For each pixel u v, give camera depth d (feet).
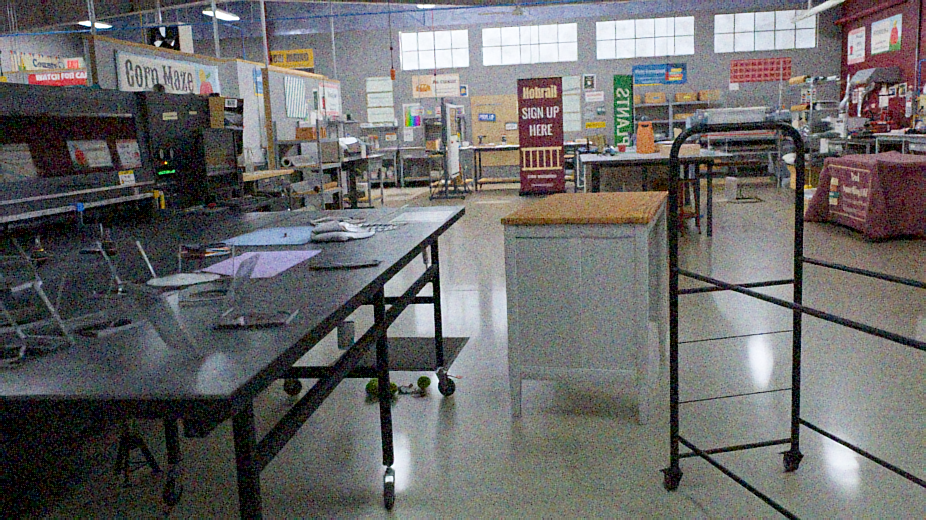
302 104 41.253
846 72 59.625
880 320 17.201
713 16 61.311
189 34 52.597
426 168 65.683
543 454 10.973
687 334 16.753
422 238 9.592
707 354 15.276
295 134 40.217
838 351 15.107
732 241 28.968
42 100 11.094
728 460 10.527
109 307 6.352
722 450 9.773
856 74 53.308
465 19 63.568
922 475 9.863
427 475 10.468
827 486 9.678
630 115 49.510
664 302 15.307
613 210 12.296
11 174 14.342
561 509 9.386
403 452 11.251
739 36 61.682
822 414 11.990
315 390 6.914
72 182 11.532
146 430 12.558
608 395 13.226
